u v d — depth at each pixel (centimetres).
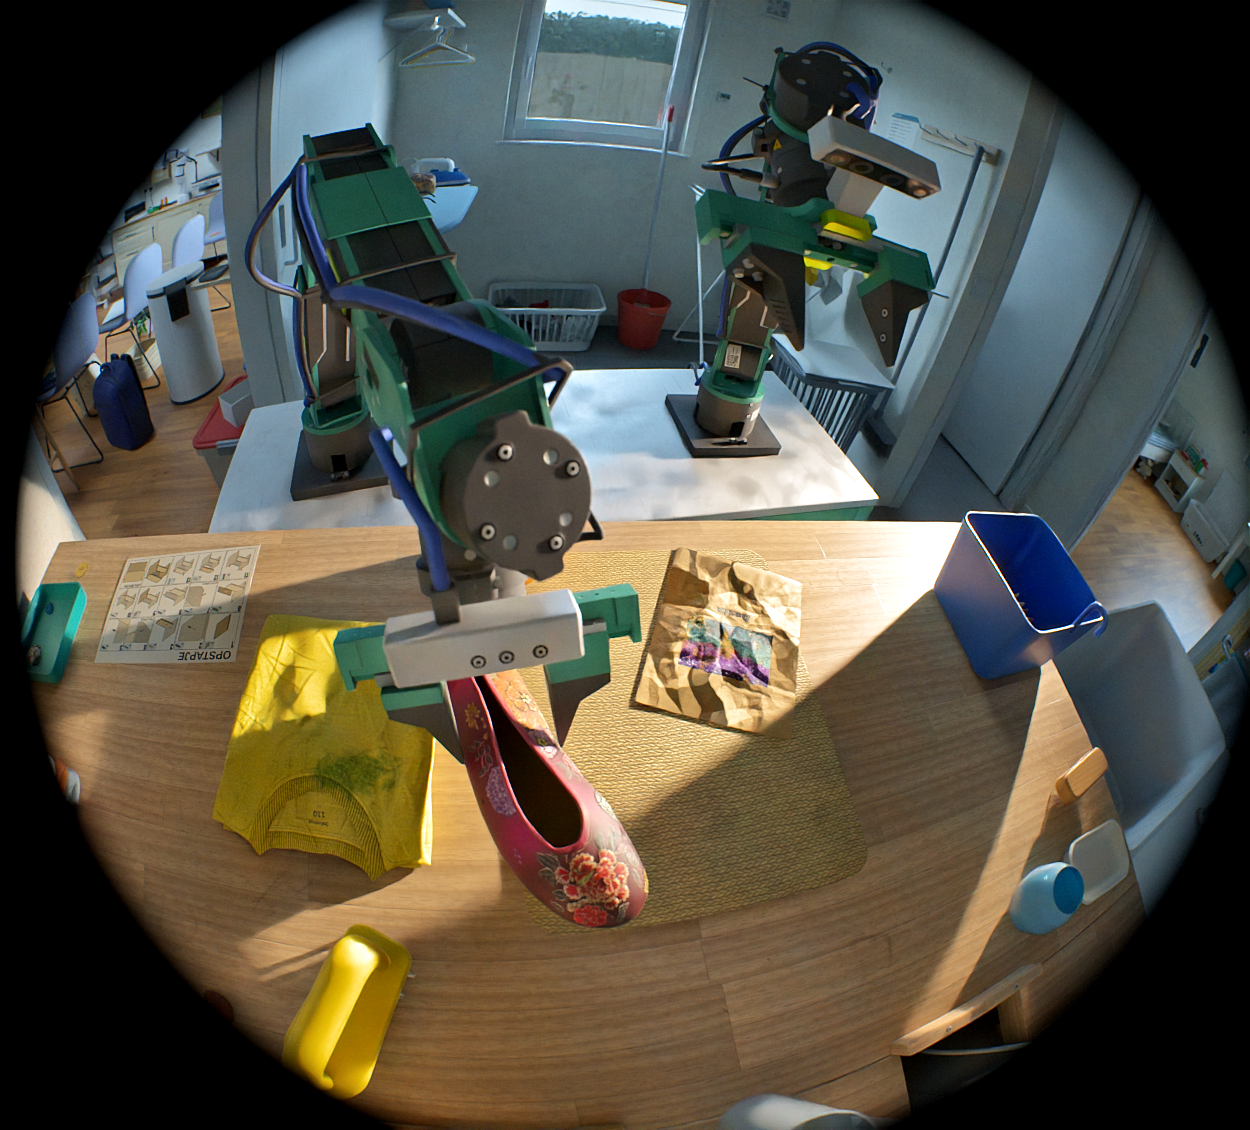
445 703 31.8
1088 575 225.5
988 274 145.6
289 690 38.4
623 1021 28.2
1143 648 80.3
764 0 156.5
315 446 60.8
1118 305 155.1
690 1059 26.4
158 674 37.5
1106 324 165.2
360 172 28.5
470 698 36.6
